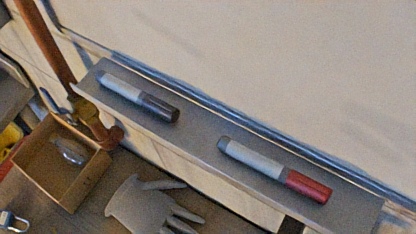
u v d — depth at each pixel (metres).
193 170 0.729
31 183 0.799
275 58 0.329
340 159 0.404
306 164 0.430
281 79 0.348
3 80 0.915
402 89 0.283
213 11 0.319
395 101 0.296
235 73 0.377
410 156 0.340
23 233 0.741
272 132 0.428
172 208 0.777
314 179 0.422
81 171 0.752
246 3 0.292
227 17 0.316
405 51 0.254
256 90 0.382
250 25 0.311
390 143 0.341
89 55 0.564
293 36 0.297
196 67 0.404
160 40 0.398
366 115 0.328
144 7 0.363
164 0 0.339
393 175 0.378
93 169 0.784
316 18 0.270
